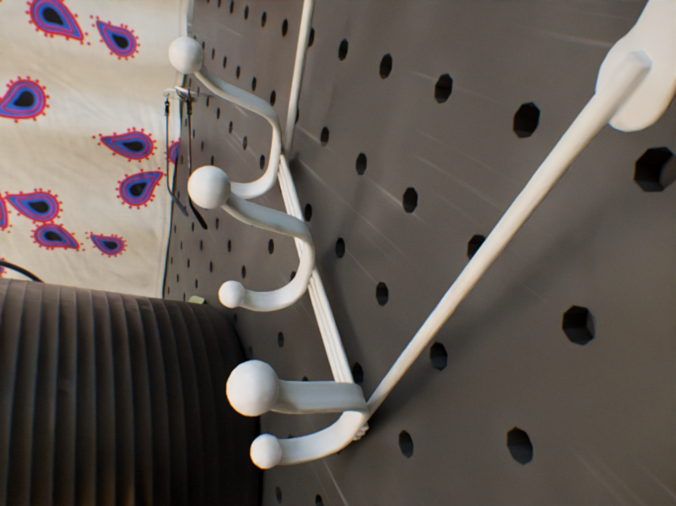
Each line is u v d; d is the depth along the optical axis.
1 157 0.676
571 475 0.170
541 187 0.131
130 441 0.370
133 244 0.798
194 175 0.235
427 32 0.239
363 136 0.289
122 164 0.741
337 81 0.316
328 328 0.302
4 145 0.667
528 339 0.186
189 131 0.544
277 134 0.346
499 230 0.147
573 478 0.170
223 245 0.537
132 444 0.370
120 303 0.452
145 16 0.678
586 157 0.166
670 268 0.143
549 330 0.178
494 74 0.202
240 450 0.415
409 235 0.250
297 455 0.288
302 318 0.360
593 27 0.164
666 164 0.156
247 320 0.466
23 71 0.654
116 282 0.821
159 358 0.413
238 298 0.318
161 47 0.687
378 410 0.274
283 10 0.394
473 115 0.212
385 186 0.269
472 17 0.213
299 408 0.211
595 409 0.163
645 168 0.155
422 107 0.242
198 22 0.640
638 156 0.151
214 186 0.233
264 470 0.425
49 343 0.378
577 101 0.169
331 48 0.324
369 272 0.282
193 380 0.416
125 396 0.381
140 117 0.715
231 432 0.414
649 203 0.148
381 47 0.273
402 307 0.255
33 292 0.421
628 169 0.154
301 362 0.361
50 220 0.730
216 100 0.564
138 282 0.837
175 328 0.446
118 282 0.823
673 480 0.142
